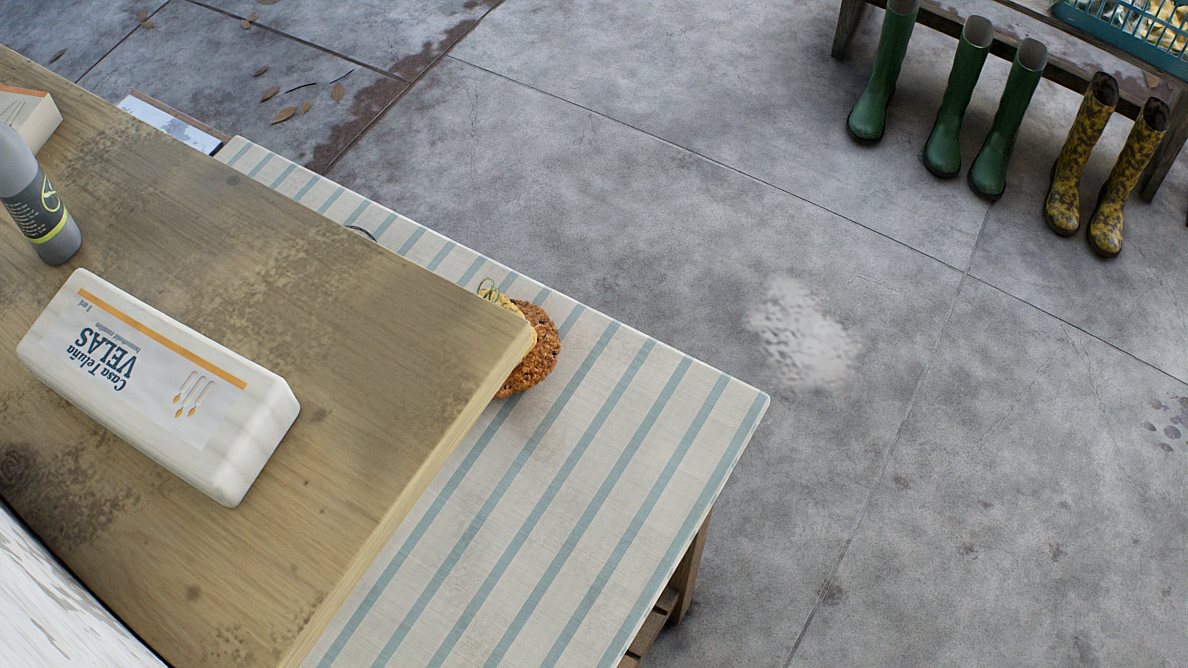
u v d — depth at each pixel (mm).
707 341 2132
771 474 1943
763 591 1797
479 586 943
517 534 977
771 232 2312
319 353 518
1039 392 2045
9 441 480
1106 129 2560
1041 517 1867
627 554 965
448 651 902
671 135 2502
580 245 2289
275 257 558
